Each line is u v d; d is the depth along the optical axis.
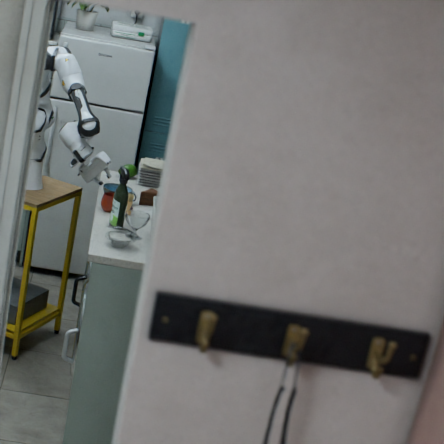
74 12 6.404
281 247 1.730
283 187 1.698
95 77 5.890
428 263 1.758
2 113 2.830
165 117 6.194
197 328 1.743
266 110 1.656
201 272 1.733
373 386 1.823
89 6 6.399
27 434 4.456
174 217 1.700
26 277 4.966
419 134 1.687
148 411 1.806
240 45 1.621
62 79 4.801
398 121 1.678
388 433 1.856
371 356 1.780
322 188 1.703
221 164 1.678
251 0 1.600
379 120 1.675
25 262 4.948
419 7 1.622
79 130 4.728
